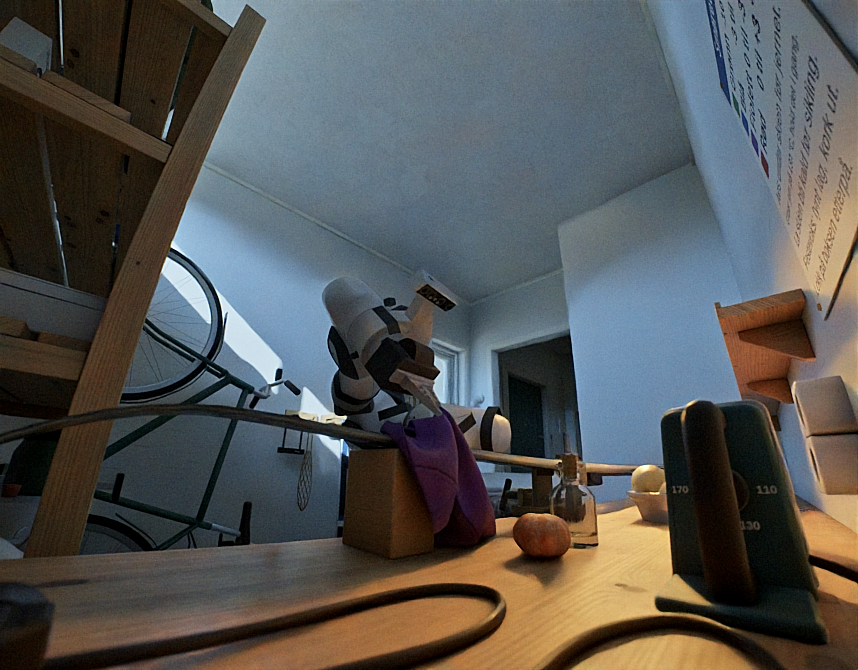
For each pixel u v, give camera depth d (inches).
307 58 54.60
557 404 180.34
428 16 48.84
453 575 10.75
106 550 50.11
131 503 44.63
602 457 70.07
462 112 64.06
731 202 33.23
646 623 6.63
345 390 30.99
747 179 21.33
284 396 78.32
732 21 12.30
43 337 12.71
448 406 27.97
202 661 5.04
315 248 92.93
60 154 17.03
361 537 13.87
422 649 5.54
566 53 53.03
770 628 6.10
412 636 6.47
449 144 71.09
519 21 49.05
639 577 10.32
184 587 8.10
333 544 14.58
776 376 28.50
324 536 77.49
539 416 168.59
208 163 74.74
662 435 10.78
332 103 62.47
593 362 76.81
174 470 59.63
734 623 6.50
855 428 12.70
